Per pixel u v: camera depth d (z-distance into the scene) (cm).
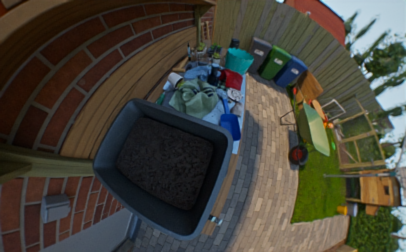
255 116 139.0
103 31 11.3
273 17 77.2
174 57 49.8
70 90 10.7
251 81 178.5
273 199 85.2
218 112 37.4
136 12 15.2
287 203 78.8
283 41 108.0
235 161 29.5
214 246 62.6
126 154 23.8
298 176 94.2
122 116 23.3
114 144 22.4
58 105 8.5
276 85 182.7
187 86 37.4
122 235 49.6
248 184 97.5
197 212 15.9
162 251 56.3
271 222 70.3
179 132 27.4
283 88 181.1
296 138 122.5
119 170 21.8
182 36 44.8
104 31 11.6
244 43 160.1
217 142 25.1
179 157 23.7
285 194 85.6
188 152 24.3
